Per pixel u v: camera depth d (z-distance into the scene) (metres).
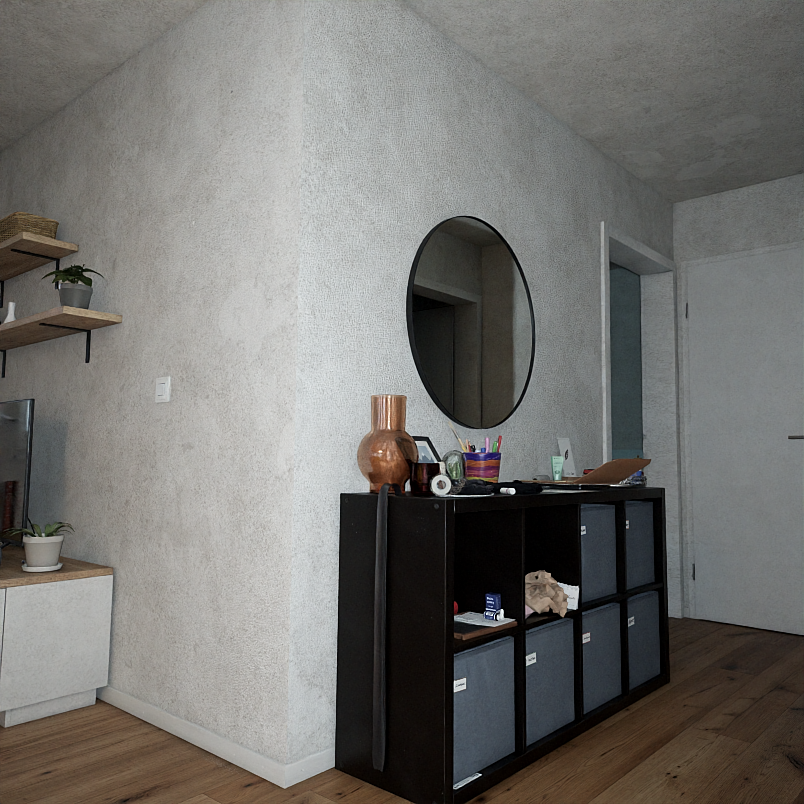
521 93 2.994
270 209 2.124
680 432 4.134
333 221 2.130
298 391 1.994
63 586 2.427
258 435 2.085
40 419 3.111
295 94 2.083
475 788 1.846
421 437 2.367
